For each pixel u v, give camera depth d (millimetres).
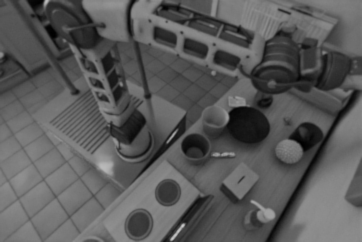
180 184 674
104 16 354
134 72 2169
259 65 326
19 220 1350
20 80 2081
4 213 1375
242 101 890
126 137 744
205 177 707
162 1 354
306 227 480
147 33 355
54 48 2123
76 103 1134
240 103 884
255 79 336
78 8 355
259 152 760
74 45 432
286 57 311
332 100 820
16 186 1479
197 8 2250
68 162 1586
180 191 659
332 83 308
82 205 1402
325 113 862
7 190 1463
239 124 831
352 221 349
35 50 2003
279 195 670
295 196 700
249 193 675
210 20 358
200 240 599
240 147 773
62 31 404
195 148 764
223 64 2231
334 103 822
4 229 1320
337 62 297
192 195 654
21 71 2022
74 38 408
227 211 644
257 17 1633
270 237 647
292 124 831
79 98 1153
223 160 743
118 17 344
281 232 595
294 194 724
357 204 354
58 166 1566
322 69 310
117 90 609
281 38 341
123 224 607
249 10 1645
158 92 2001
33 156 1616
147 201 644
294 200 682
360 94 840
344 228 355
